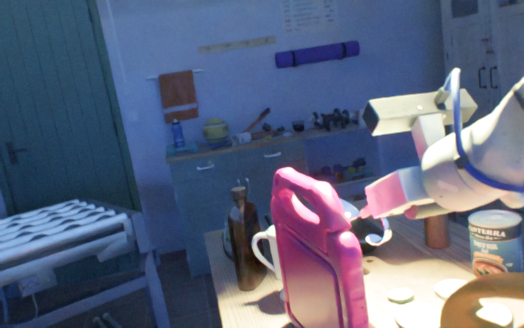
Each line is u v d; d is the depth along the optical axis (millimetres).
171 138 3401
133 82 3286
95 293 2006
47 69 3171
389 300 835
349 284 567
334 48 3397
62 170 3300
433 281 879
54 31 3139
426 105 521
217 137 3216
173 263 3529
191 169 3043
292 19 3418
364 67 3586
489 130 399
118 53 3226
